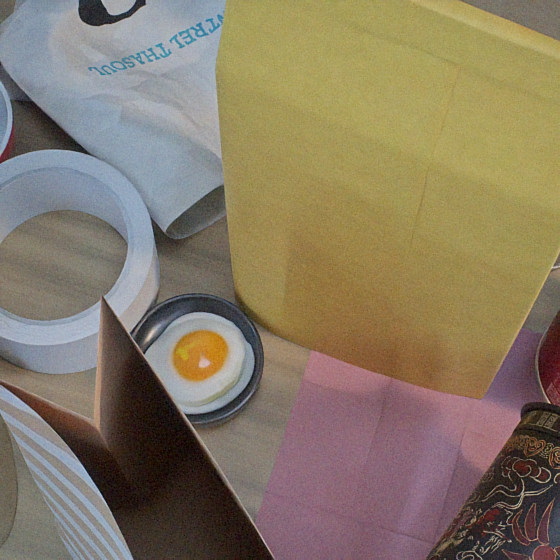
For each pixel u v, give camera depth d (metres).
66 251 0.767
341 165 0.559
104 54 0.777
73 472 0.506
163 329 0.745
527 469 0.619
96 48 0.778
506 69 0.481
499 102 0.494
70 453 0.491
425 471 0.729
